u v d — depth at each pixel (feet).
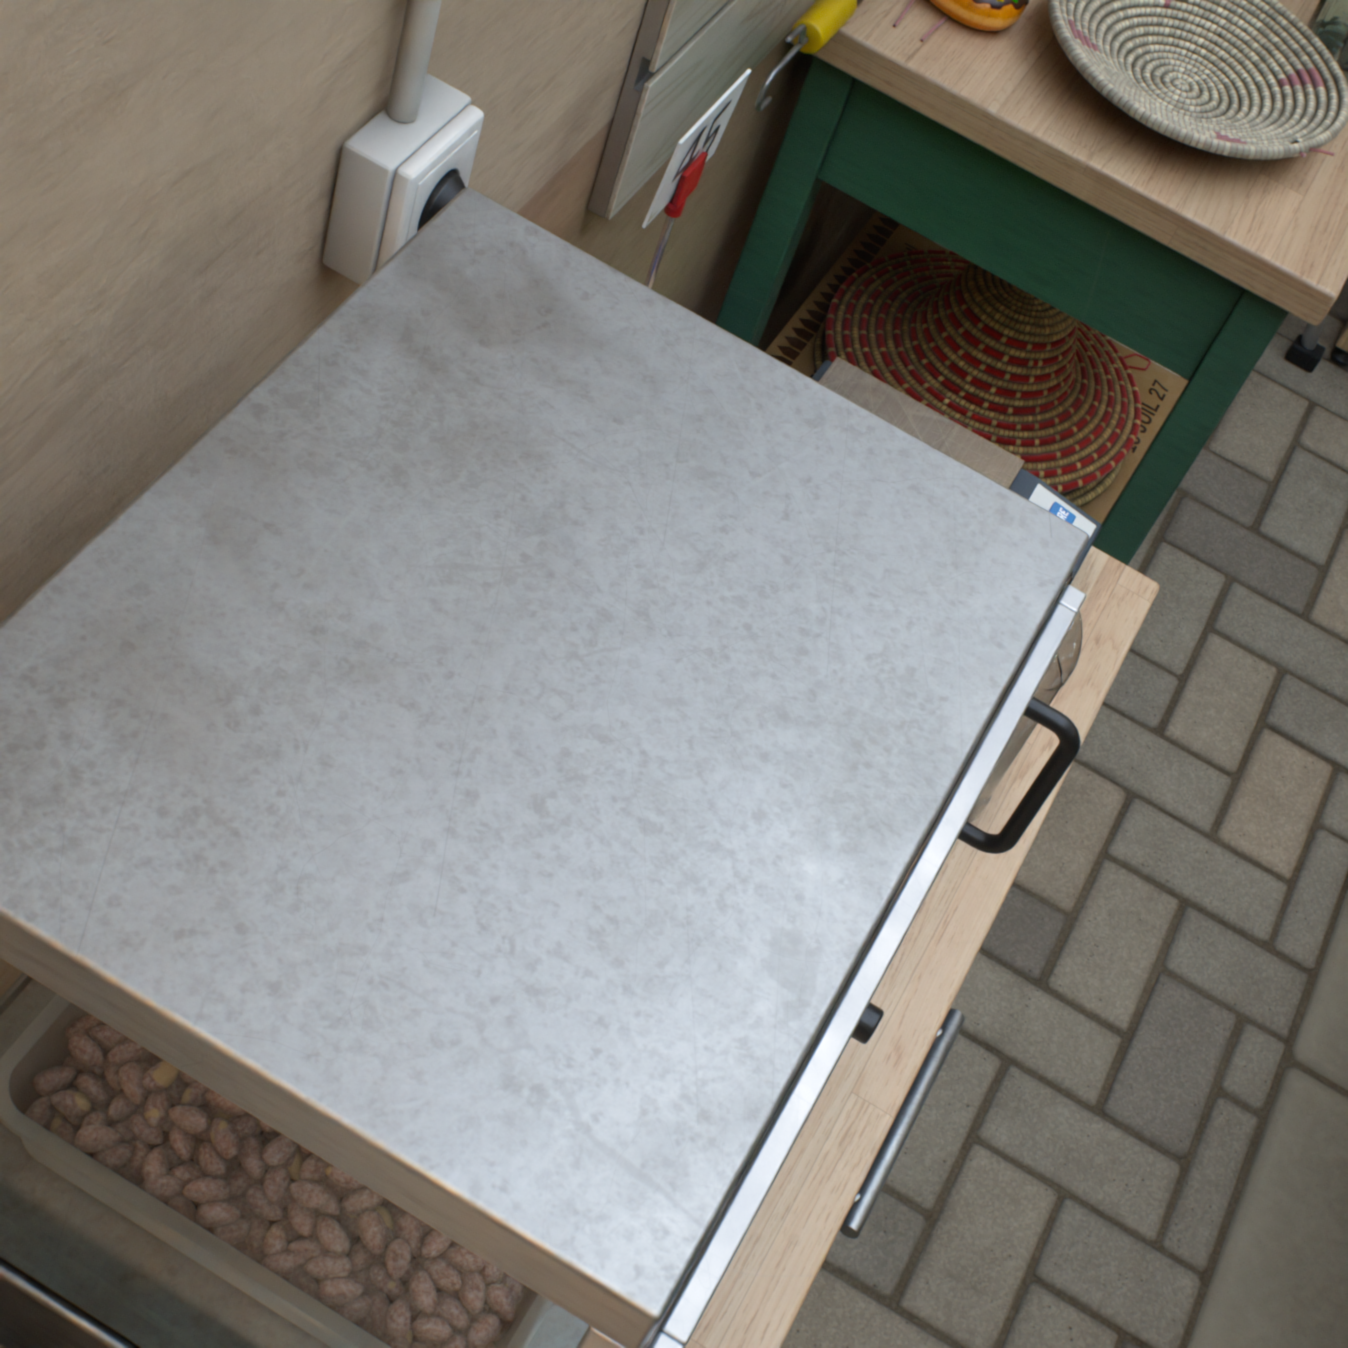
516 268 3.120
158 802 2.416
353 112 3.475
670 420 3.008
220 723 2.503
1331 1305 7.089
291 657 2.587
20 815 2.361
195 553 2.647
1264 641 8.960
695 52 4.932
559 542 2.814
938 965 4.045
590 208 5.026
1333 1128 7.527
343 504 2.758
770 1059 2.416
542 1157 2.271
